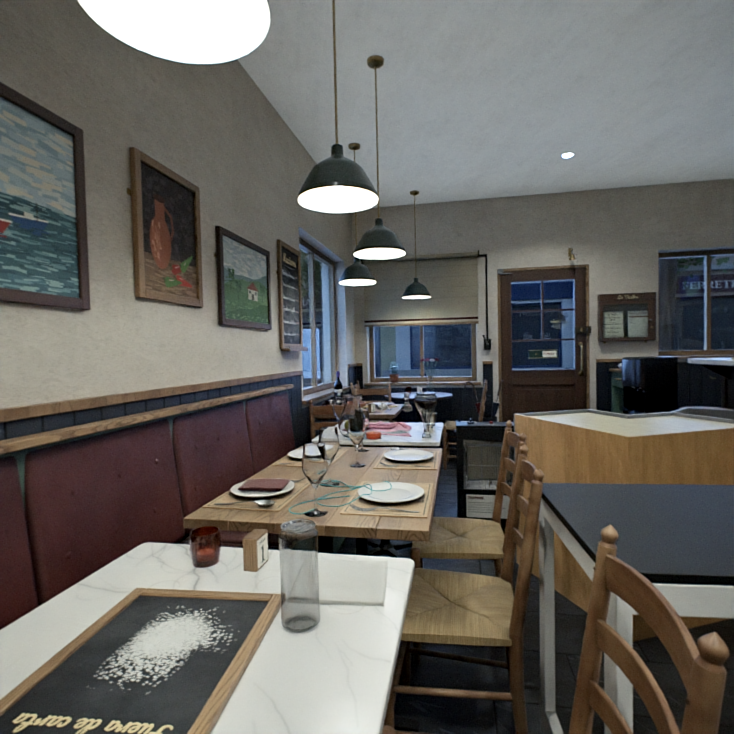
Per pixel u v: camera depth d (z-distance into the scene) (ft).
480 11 7.759
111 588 3.160
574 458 7.357
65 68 4.951
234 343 8.589
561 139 12.595
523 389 17.422
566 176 15.325
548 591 4.643
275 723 1.974
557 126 11.850
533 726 5.053
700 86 10.160
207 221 7.724
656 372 13.188
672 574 2.851
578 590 7.362
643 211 16.395
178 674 2.246
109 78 5.580
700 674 1.717
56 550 4.412
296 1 7.448
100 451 5.099
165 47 2.982
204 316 7.588
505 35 8.367
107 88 5.545
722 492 4.387
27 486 4.248
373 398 18.431
